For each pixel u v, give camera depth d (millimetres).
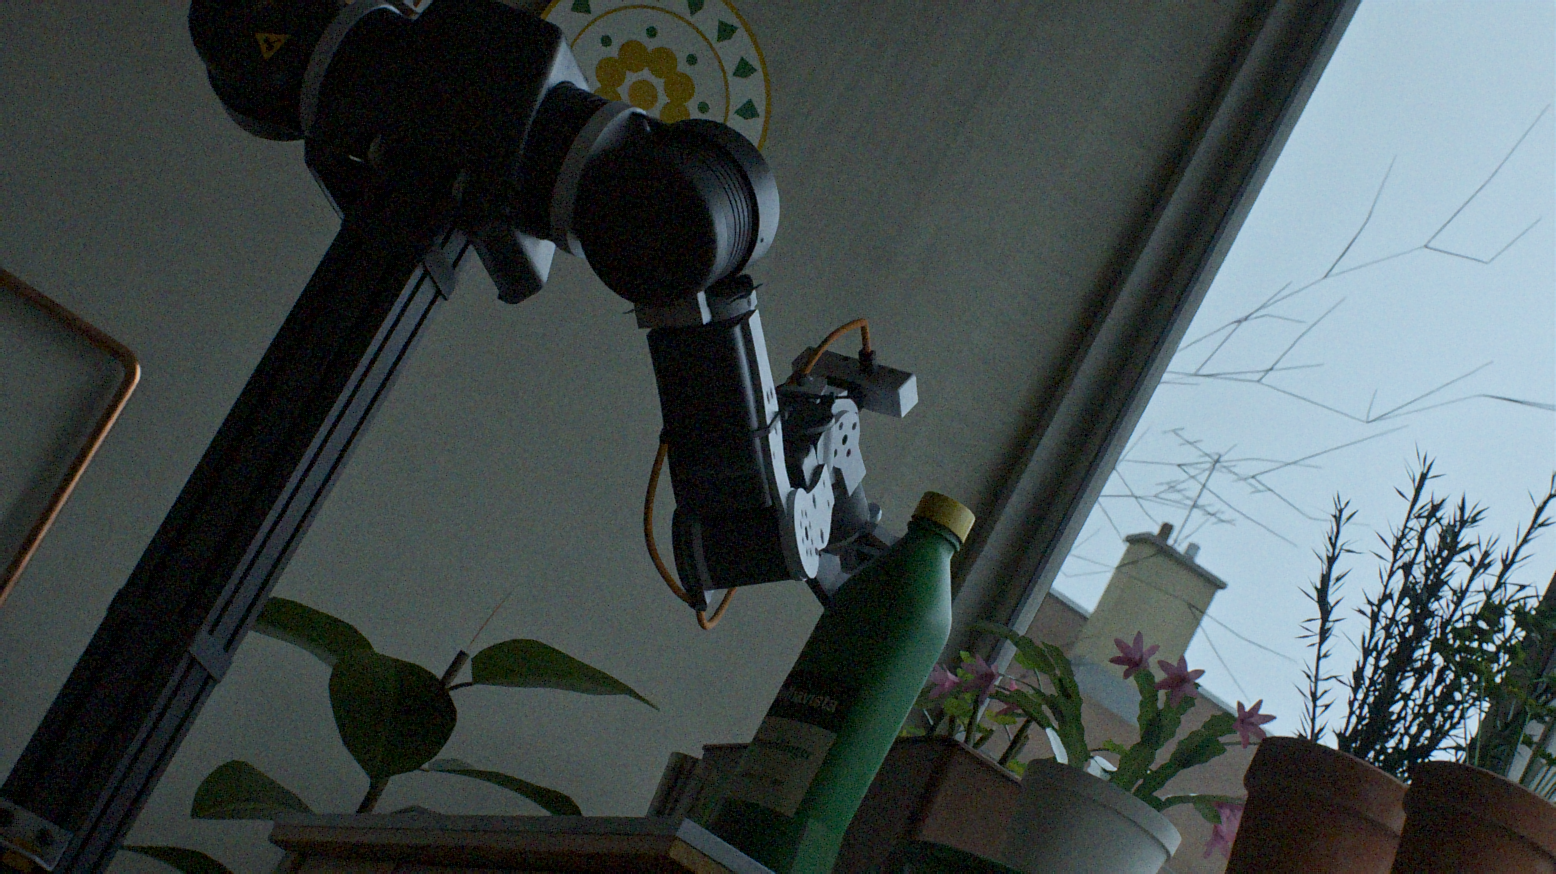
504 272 2433
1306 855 2501
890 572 2224
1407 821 2369
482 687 3672
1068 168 3954
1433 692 2606
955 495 3874
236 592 2363
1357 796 2498
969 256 3903
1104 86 3978
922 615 2202
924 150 3895
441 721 3224
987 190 3917
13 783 2318
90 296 3566
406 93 2429
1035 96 3947
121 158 3588
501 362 3708
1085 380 3902
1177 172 3985
